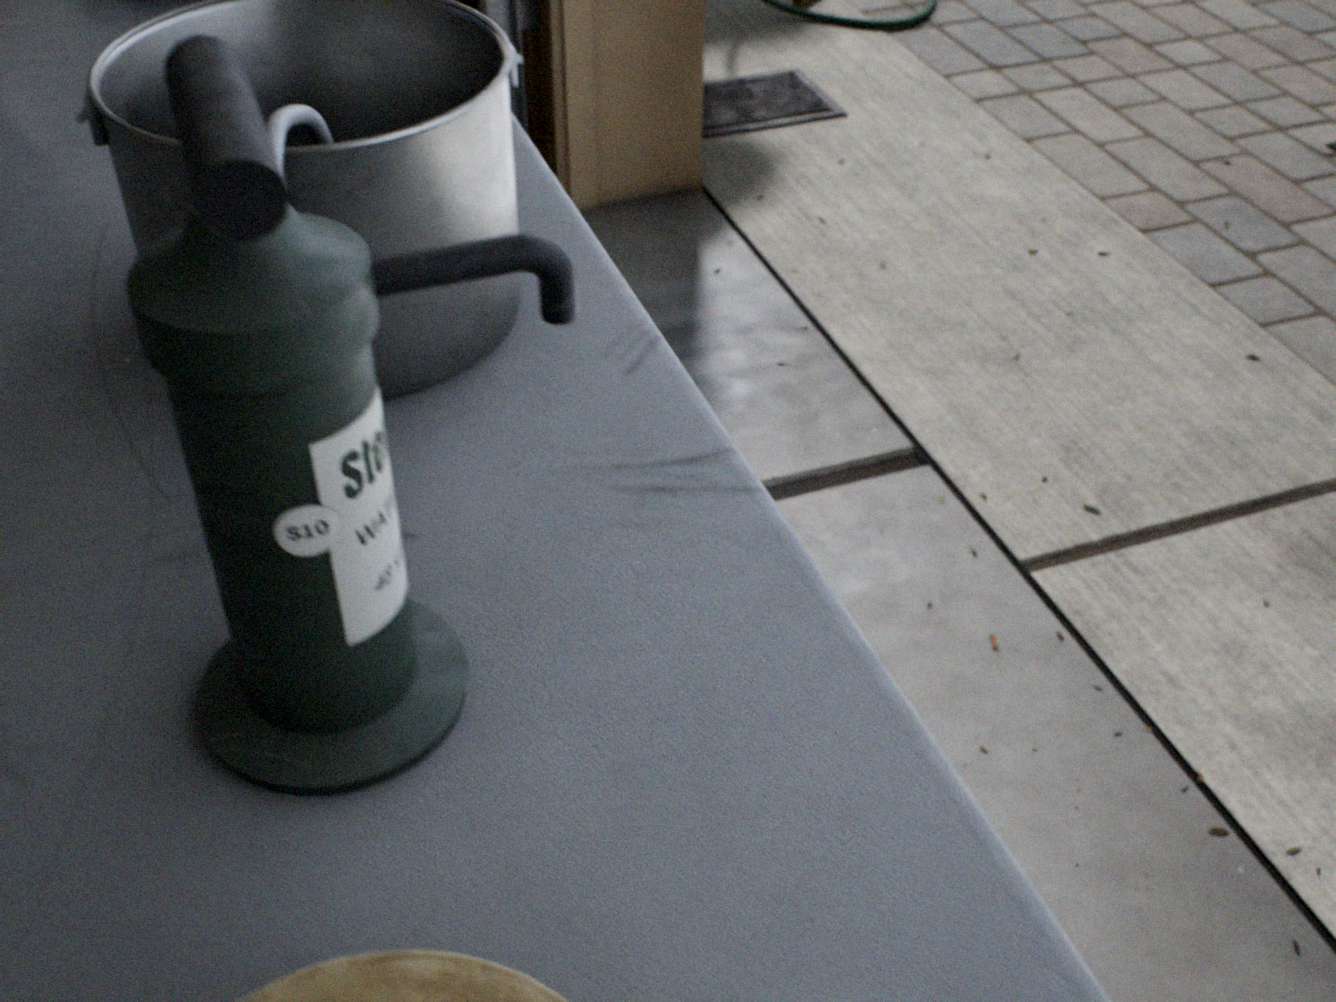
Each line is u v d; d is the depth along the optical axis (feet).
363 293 1.280
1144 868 4.383
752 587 1.793
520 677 1.671
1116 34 9.548
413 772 1.561
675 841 1.492
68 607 1.757
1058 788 4.620
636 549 1.847
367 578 1.449
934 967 1.380
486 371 2.158
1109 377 6.430
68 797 1.531
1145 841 4.461
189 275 1.233
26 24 3.204
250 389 1.244
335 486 1.356
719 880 1.455
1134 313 6.848
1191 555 5.501
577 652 1.703
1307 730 4.819
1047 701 4.912
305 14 2.268
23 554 1.831
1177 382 6.403
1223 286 7.067
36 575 1.801
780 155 8.123
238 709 1.583
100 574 1.803
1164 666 5.044
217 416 1.281
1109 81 8.958
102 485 1.941
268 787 1.534
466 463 1.984
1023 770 4.677
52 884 1.446
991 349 6.599
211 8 2.200
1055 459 5.962
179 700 1.640
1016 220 7.552
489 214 2.059
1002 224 7.517
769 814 1.520
